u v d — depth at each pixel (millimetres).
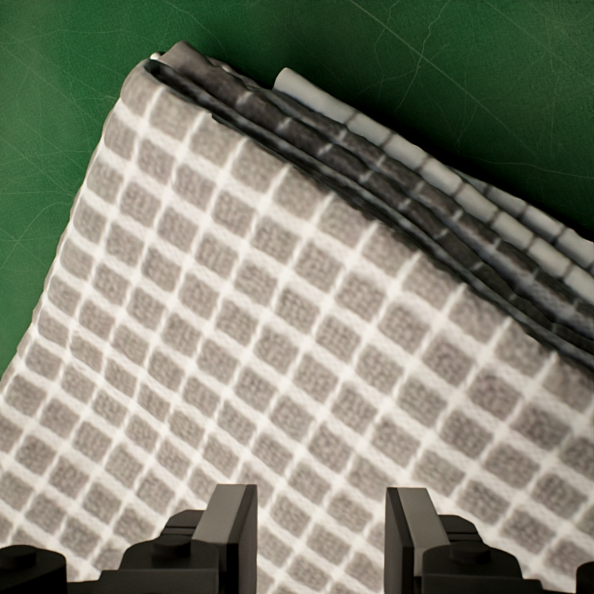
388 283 192
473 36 231
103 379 242
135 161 213
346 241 195
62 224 306
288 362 210
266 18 251
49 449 250
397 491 158
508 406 186
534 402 183
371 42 242
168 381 229
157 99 204
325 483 212
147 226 217
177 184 208
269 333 210
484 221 222
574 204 236
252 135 212
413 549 128
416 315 190
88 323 234
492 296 194
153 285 222
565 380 179
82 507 248
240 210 203
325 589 226
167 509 242
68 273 233
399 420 199
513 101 233
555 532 193
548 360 181
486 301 185
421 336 191
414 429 198
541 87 229
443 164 228
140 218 217
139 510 245
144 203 215
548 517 192
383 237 192
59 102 289
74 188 298
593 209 234
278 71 256
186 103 203
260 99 216
